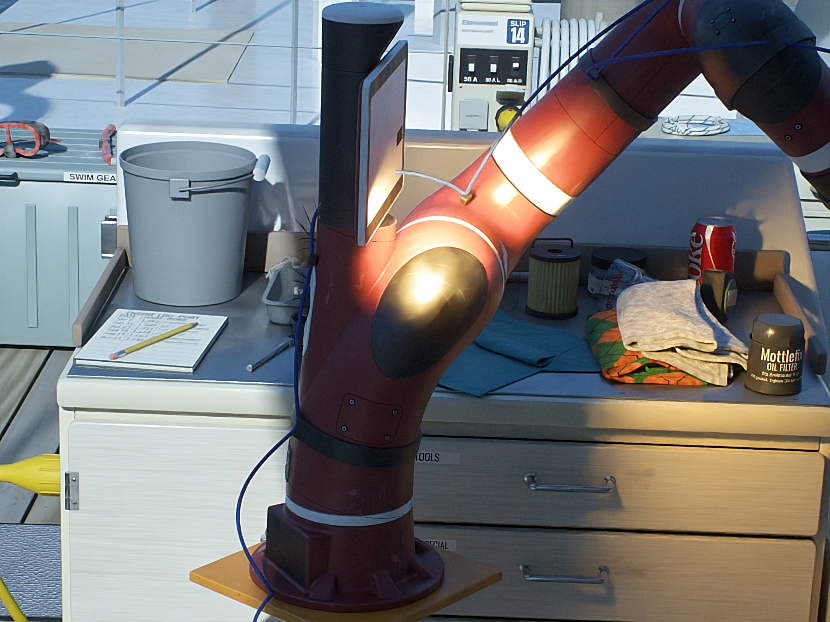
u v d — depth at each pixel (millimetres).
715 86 2047
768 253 2928
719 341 2575
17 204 5128
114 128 5487
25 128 5148
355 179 1979
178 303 2776
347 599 2139
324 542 2145
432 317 2064
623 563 2549
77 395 2492
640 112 2206
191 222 2734
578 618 2572
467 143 2917
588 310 2829
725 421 2489
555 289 2774
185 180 2702
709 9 2053
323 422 2114
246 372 2529
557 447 2505
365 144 1959
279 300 2802
